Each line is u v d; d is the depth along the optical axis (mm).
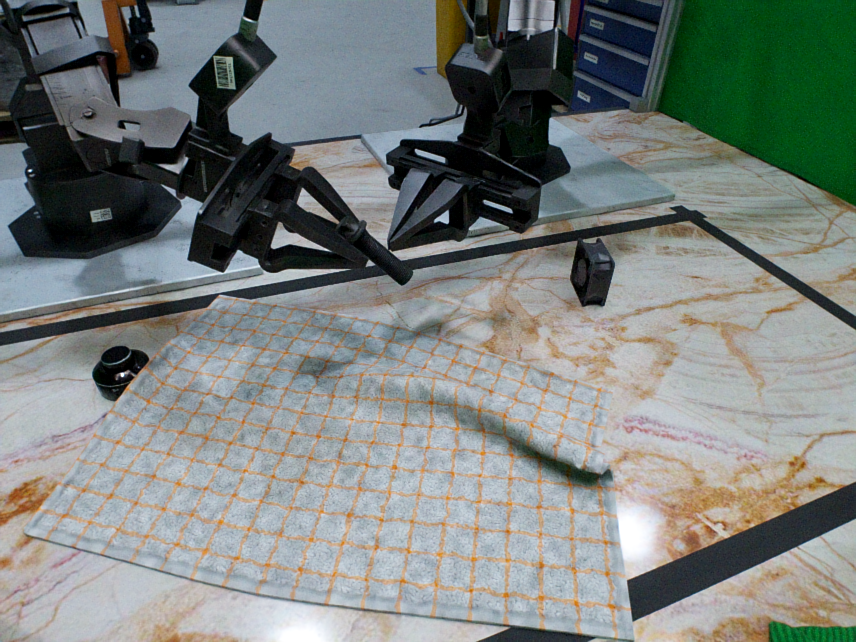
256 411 491
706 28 1056
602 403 507
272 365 538
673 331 598
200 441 463
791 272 698
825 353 574
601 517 414
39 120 650
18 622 347
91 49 378
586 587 371
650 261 711
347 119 3225
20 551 385
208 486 429
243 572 375
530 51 541
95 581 370
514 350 569
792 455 467
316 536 398
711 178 926
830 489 440
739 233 776
